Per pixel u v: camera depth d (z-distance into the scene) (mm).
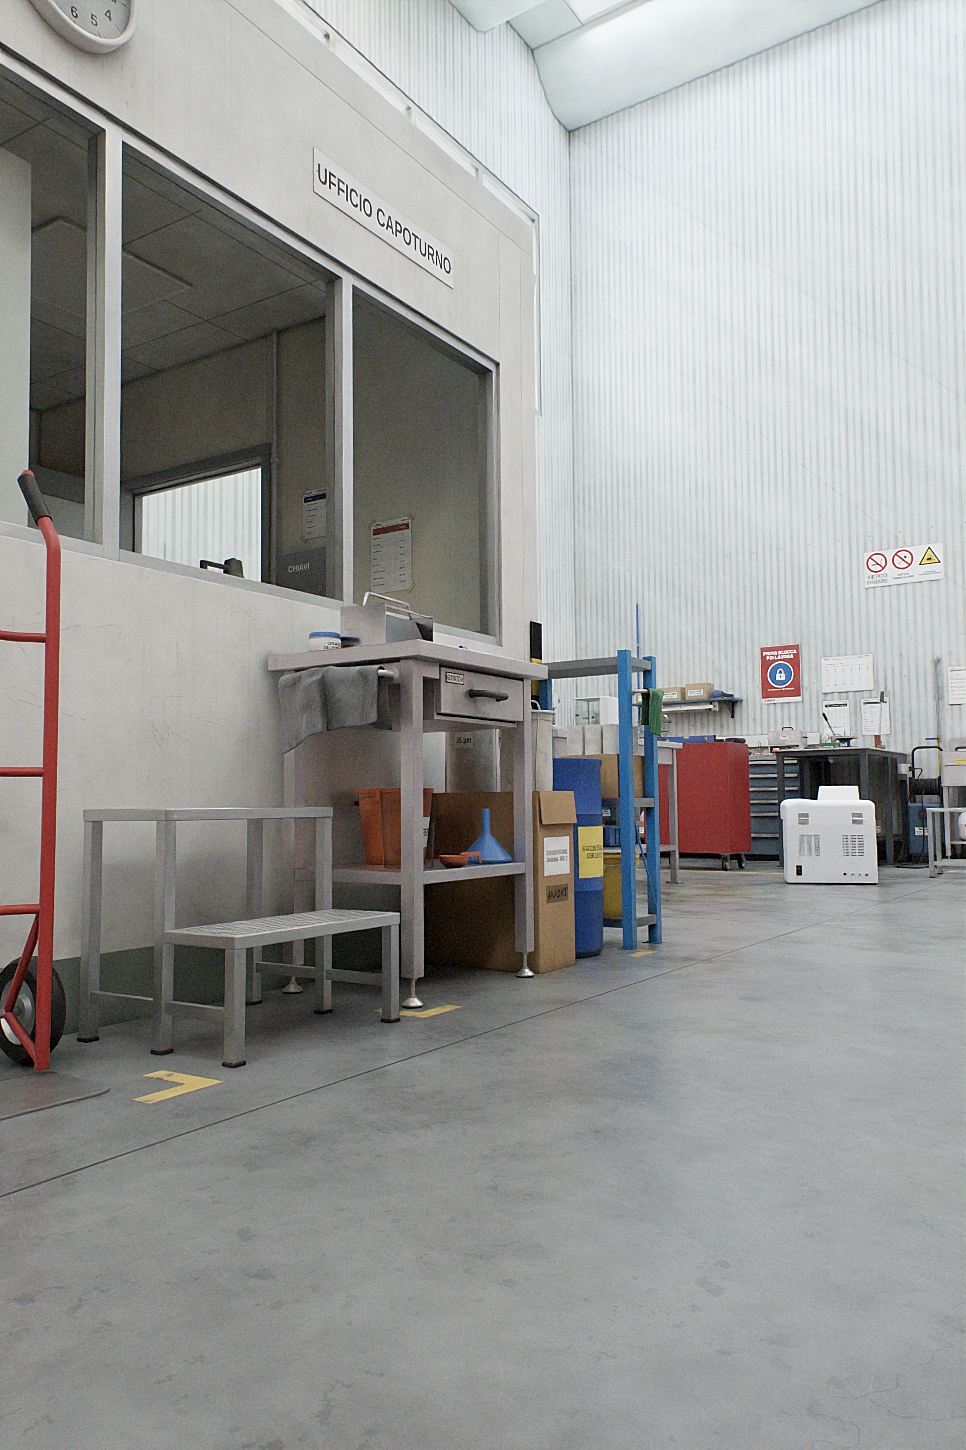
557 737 5342
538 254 10442
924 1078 1883
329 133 3191
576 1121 1634
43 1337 996
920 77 9158
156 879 2136
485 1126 1612
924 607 8862
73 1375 930
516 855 3016
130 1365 943
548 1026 2328
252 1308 1043
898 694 8934
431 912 3265
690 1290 1072
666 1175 1397
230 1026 1998
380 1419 855
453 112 9275
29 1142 1569
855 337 9309
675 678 10047
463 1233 1215
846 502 9264
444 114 9160
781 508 9584
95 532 2482
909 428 9020
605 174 10783
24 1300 1071
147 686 2529
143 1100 1778
